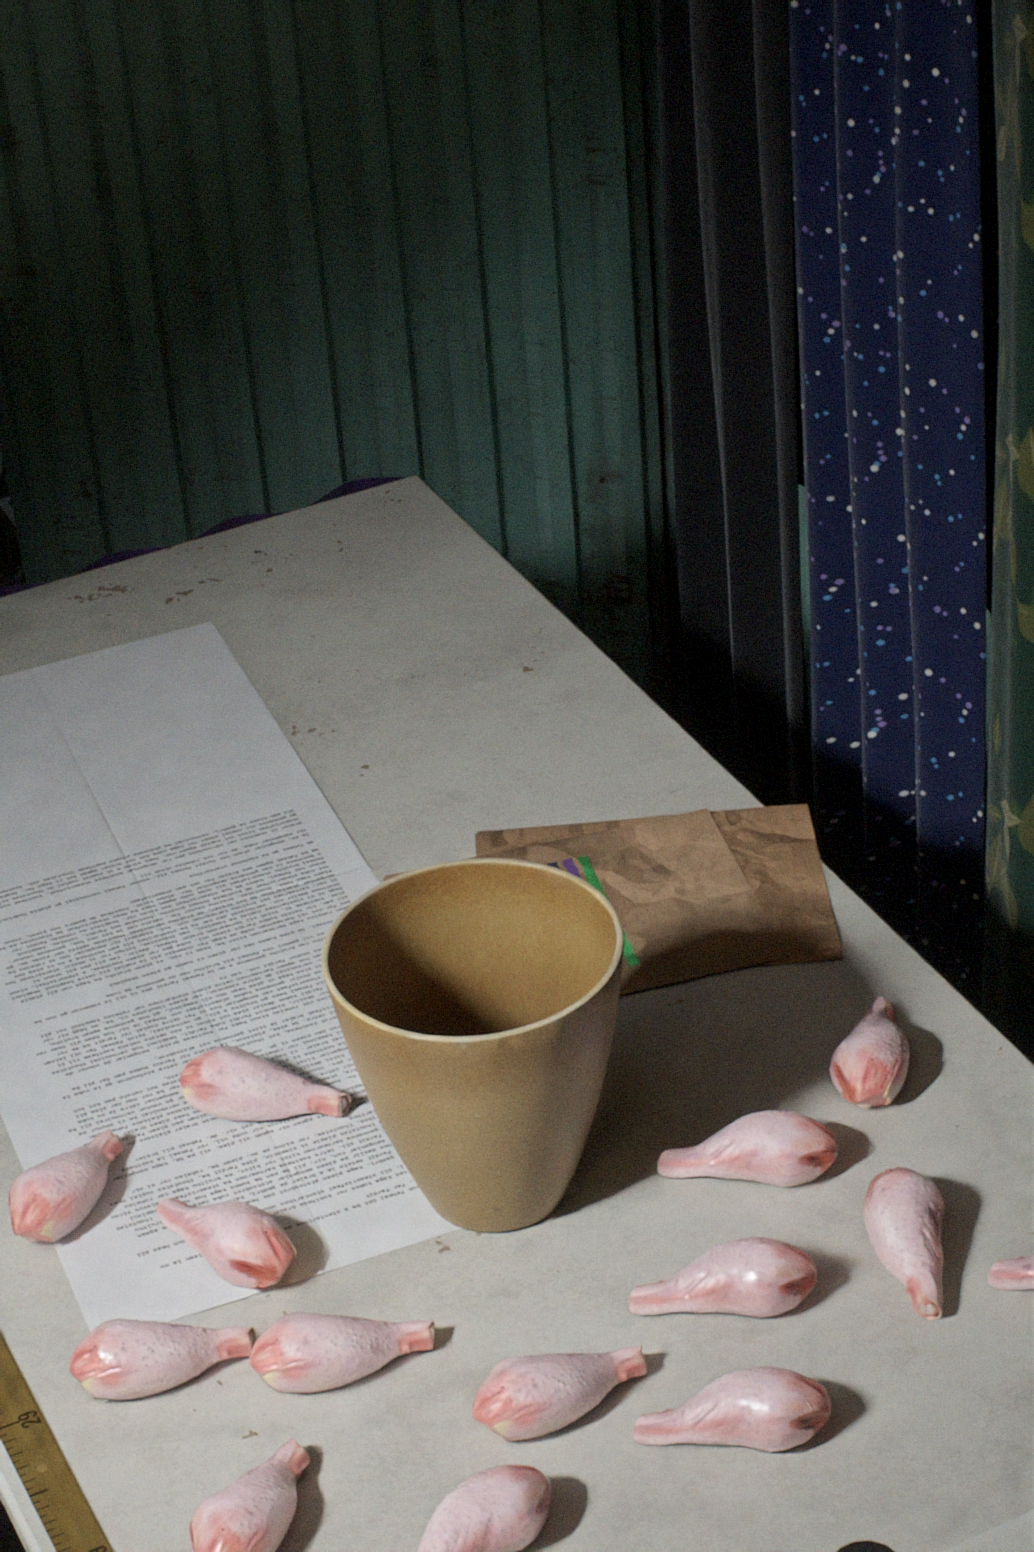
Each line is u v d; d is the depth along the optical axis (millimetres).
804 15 1811
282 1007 1671
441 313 2588
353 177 2480
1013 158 1641
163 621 2041
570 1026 1402
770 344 2037
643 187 2619
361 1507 1354
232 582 2080
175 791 1861
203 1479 1374
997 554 1805
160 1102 1607
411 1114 1432
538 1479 1326
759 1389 1356
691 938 1699
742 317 2027
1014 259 1663
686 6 1971
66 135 2341
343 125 2452
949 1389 1394
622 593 2828
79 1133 1589
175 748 1902
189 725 1924
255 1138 1577
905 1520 1327
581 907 1487
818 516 2006
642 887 1743
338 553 2105
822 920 1707
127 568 2107
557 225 2597
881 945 1686
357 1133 1576
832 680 2076
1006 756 1868
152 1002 1681
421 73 2461
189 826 1827
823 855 2162
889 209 1809
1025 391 1698
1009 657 1820
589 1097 1456
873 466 1913
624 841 1783
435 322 2590
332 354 2556
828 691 2081
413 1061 1400
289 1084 1578
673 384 2143
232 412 2529
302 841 1806
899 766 2041
